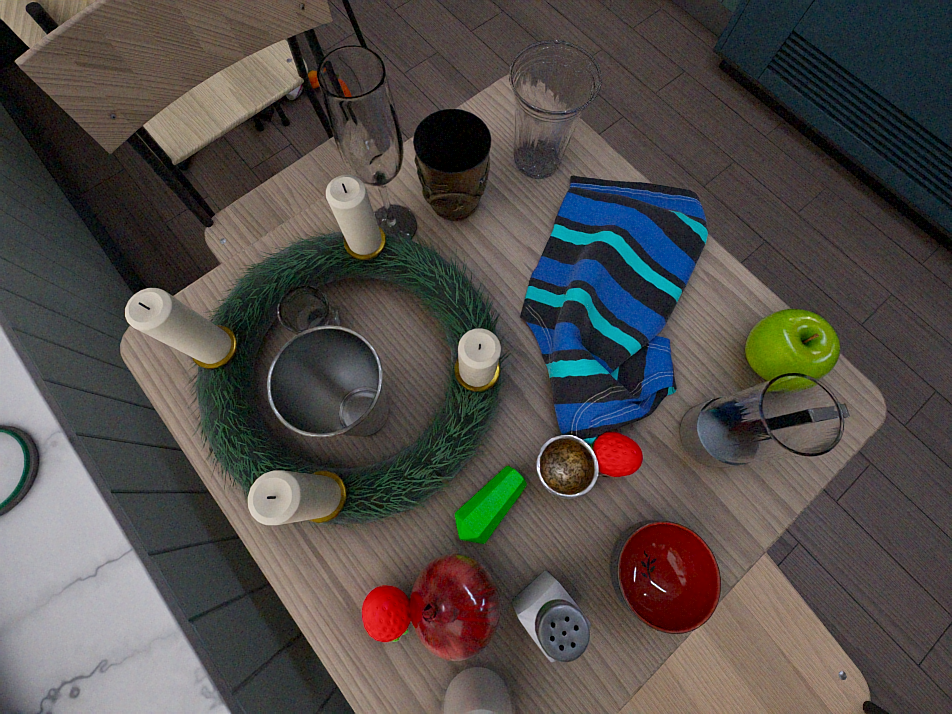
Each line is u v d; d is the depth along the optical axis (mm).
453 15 1652
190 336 394
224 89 968
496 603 396
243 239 868
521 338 523
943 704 1063
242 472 426
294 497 312
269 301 487
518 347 520
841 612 1115
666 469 484
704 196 1447
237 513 466
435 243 556
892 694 1068
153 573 548
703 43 1626
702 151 1495
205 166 1455
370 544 459
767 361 467
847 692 670
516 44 1614
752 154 1494
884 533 1168
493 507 441
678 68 1593
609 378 466
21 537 549
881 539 1164
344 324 525
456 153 539
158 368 508
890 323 1332
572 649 351
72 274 954
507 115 612
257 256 548
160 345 515
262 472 425
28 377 605
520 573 453
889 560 1150
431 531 463
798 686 672
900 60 1174
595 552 460
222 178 1443
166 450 782
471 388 447
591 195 552
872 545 1160
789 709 663
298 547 458
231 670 549
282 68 986
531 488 476
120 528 554
